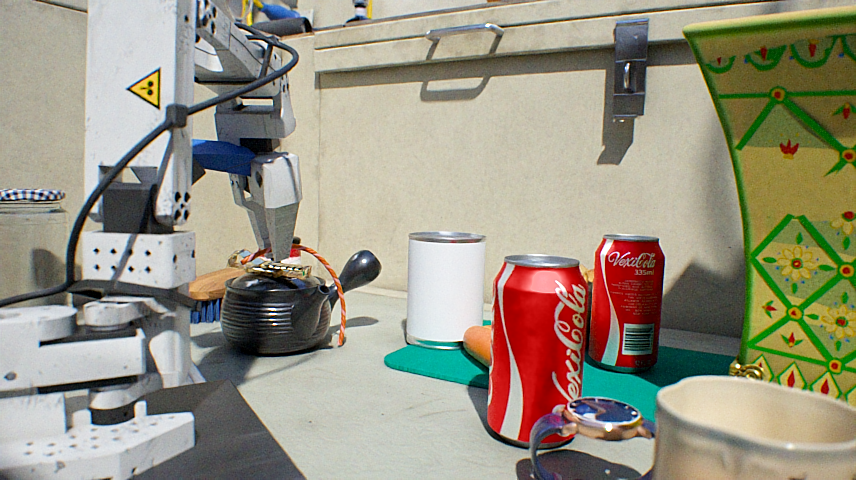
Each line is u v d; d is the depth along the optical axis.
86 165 0.309
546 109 0.773
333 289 0.615
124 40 0.303
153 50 0.302
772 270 0.361
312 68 0.973
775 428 0.222
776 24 0.317
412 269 0.585
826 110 0.317
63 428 0.277
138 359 0.290
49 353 0.268
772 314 0.364
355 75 0.928
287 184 0.485
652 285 0.502
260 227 0.530
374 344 0.605
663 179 0.704
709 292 0.687
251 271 0.562
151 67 0.303
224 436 0.317
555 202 0.776
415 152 0.882
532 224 0.795
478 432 0.396
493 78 0.808
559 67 0.759
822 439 0.208
